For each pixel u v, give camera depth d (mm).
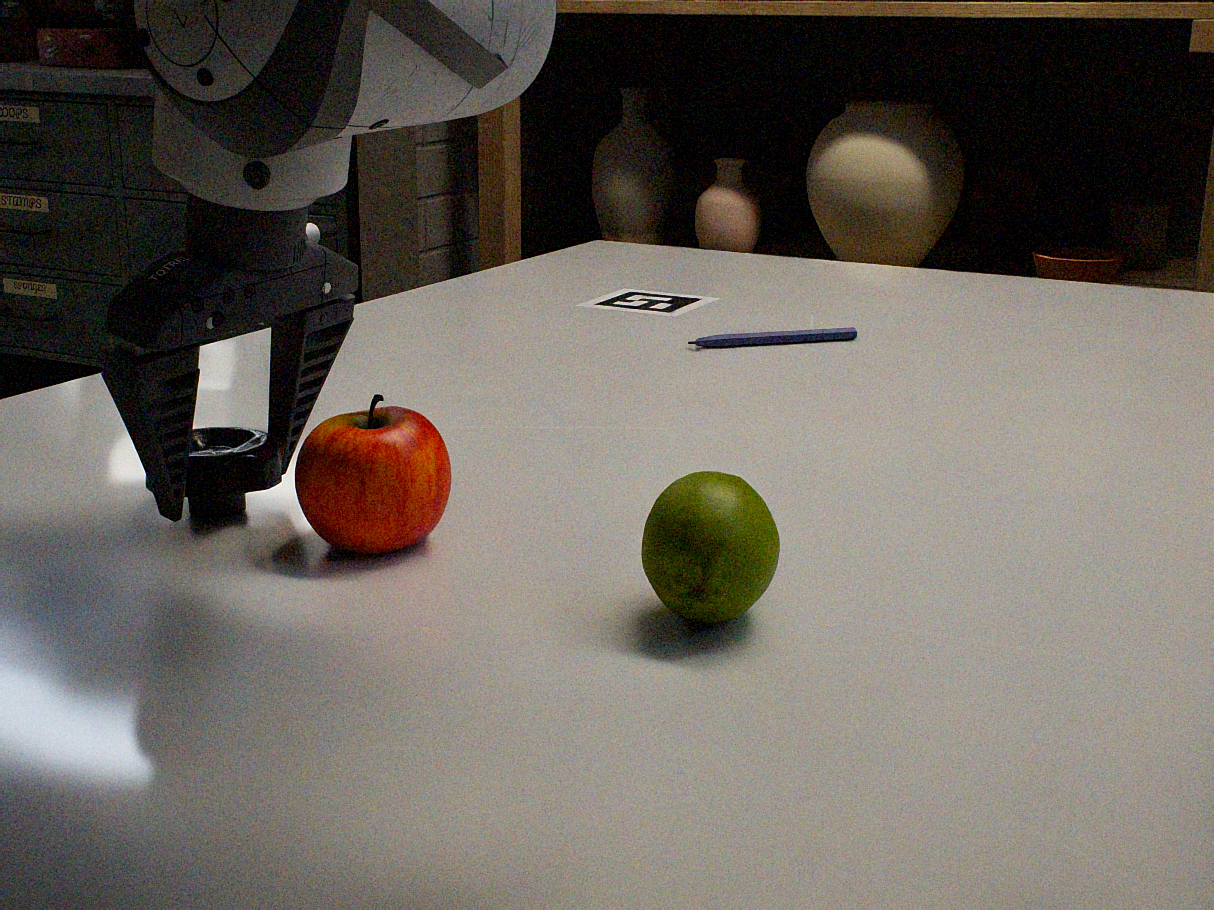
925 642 630
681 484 637
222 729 549
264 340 1178
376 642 625
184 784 511
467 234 2267
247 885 453
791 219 2578
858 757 533
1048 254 1978
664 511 629
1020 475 857
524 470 857
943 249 2328
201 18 520
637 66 2637
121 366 679
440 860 467
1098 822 493
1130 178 2318
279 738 543
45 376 2883
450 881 456
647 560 632
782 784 514
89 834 480
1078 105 2326
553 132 2458
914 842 480
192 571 701
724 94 2577
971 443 919
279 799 502
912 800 505
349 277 772
